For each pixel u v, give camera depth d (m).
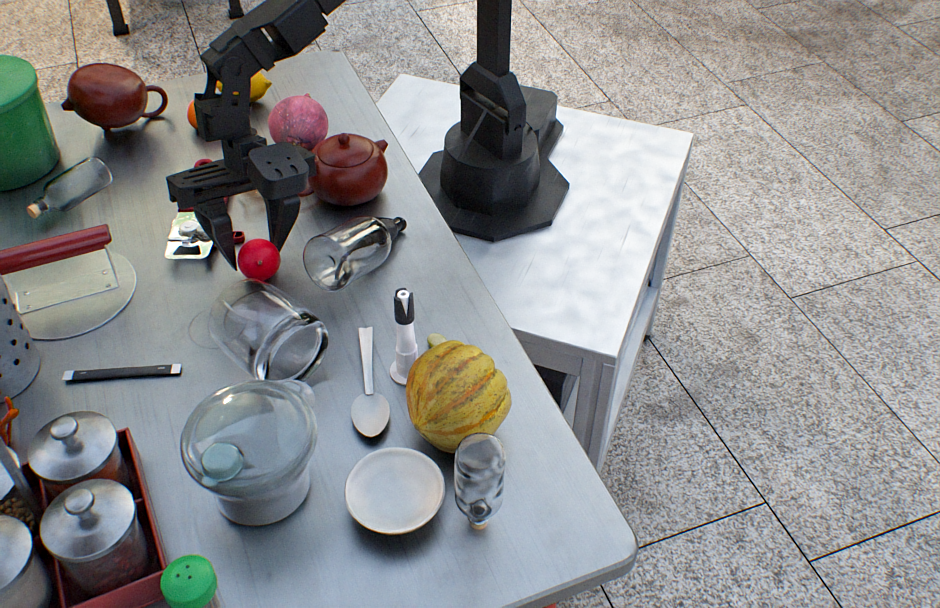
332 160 1.030
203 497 0.784
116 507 0.677
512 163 1.156
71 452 0.711
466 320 0.937
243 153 0.884
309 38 0.867
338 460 0.812
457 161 1.160
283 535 0.757
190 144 1.161
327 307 0.950
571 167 1.288
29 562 0.653
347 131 1.183
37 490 0.784
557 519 0.769
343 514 0.772
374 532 0.759
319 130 1.113
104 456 0.714
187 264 0.998
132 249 1.015
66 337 0.916
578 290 1.107
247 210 1.065
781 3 2.556
